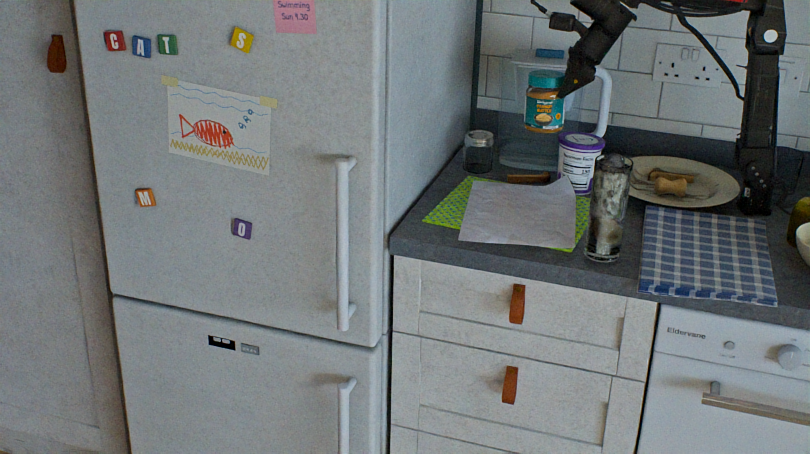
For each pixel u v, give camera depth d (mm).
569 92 1866
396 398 1991
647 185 2043
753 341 1675
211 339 1994
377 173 1716
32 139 2059
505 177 2079
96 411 2346
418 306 1879
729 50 2065
